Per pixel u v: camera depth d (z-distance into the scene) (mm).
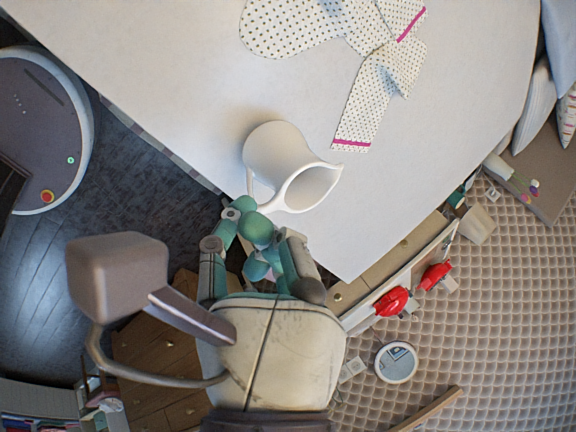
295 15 173
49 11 79
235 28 163
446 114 380
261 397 75
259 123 238
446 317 1055
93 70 129
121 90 152
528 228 1002
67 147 487
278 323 89
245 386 76
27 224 697
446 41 262
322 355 88
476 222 1015
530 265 926
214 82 188
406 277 919
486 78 366
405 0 195
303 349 85
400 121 335
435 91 324
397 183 450
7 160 380
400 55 244
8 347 938
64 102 415
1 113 310
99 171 786
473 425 722
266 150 212
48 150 456
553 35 448
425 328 1082
